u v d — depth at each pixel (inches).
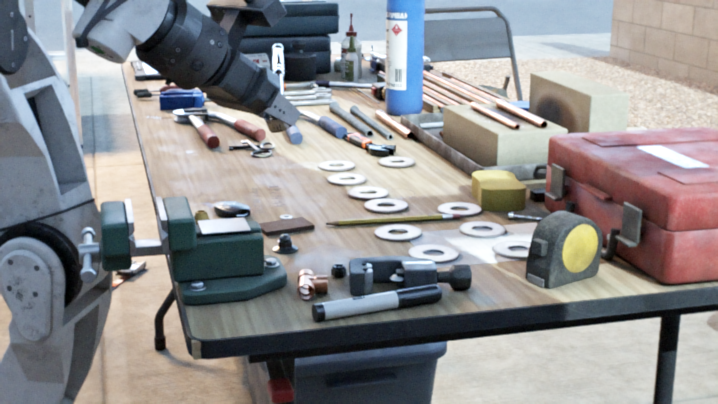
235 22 46.83
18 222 57.32
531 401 92.80
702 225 40.52
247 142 64.94
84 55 314.20
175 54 43.98
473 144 60.97
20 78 59.94
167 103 77.53
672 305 40.82
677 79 270.05
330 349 40.36
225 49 45.40
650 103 236.57
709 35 262.33
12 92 54.63
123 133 204.23
